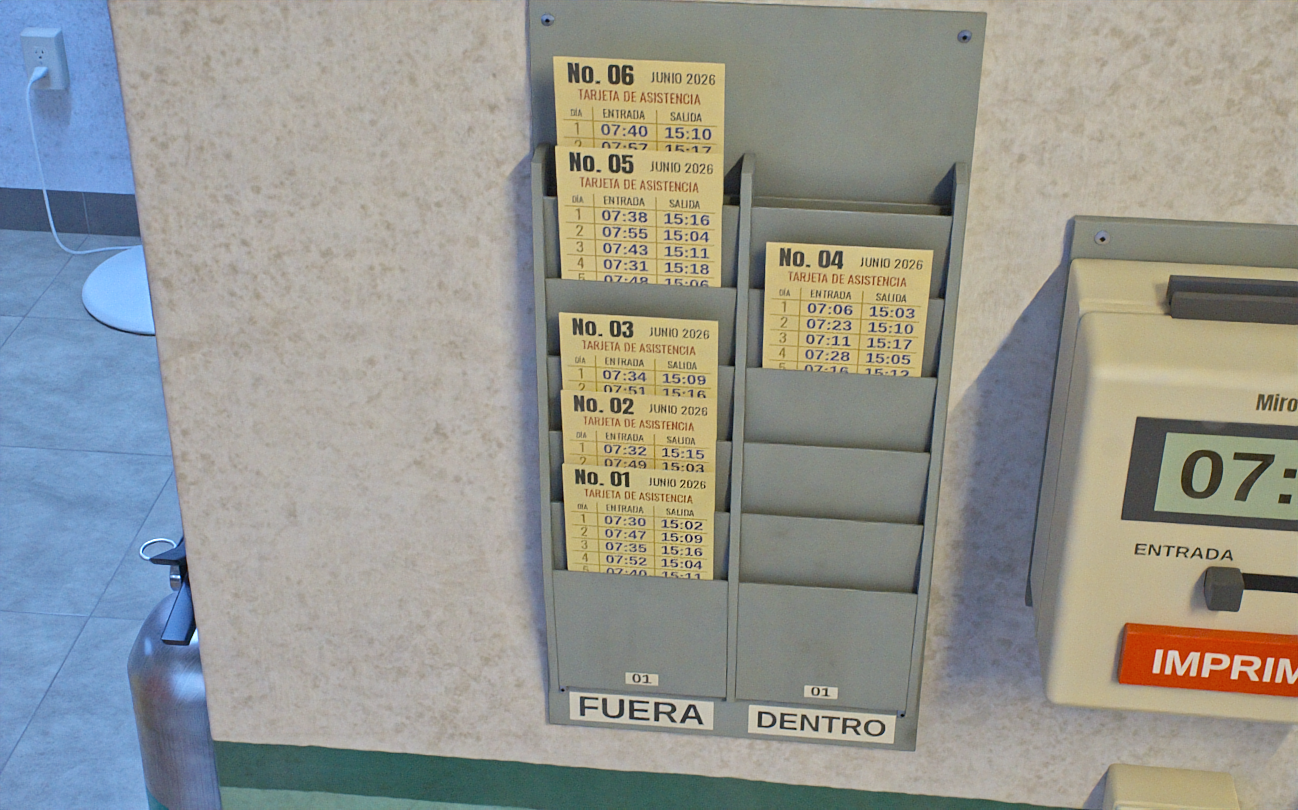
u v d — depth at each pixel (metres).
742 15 0.992
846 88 1.006
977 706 1.210
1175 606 1.002
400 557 1.199
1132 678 1.018
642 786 1.273
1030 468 1.118
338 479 1.173
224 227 1.093
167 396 1.155
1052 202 1.032
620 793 1.278
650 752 1.258
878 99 1.007
